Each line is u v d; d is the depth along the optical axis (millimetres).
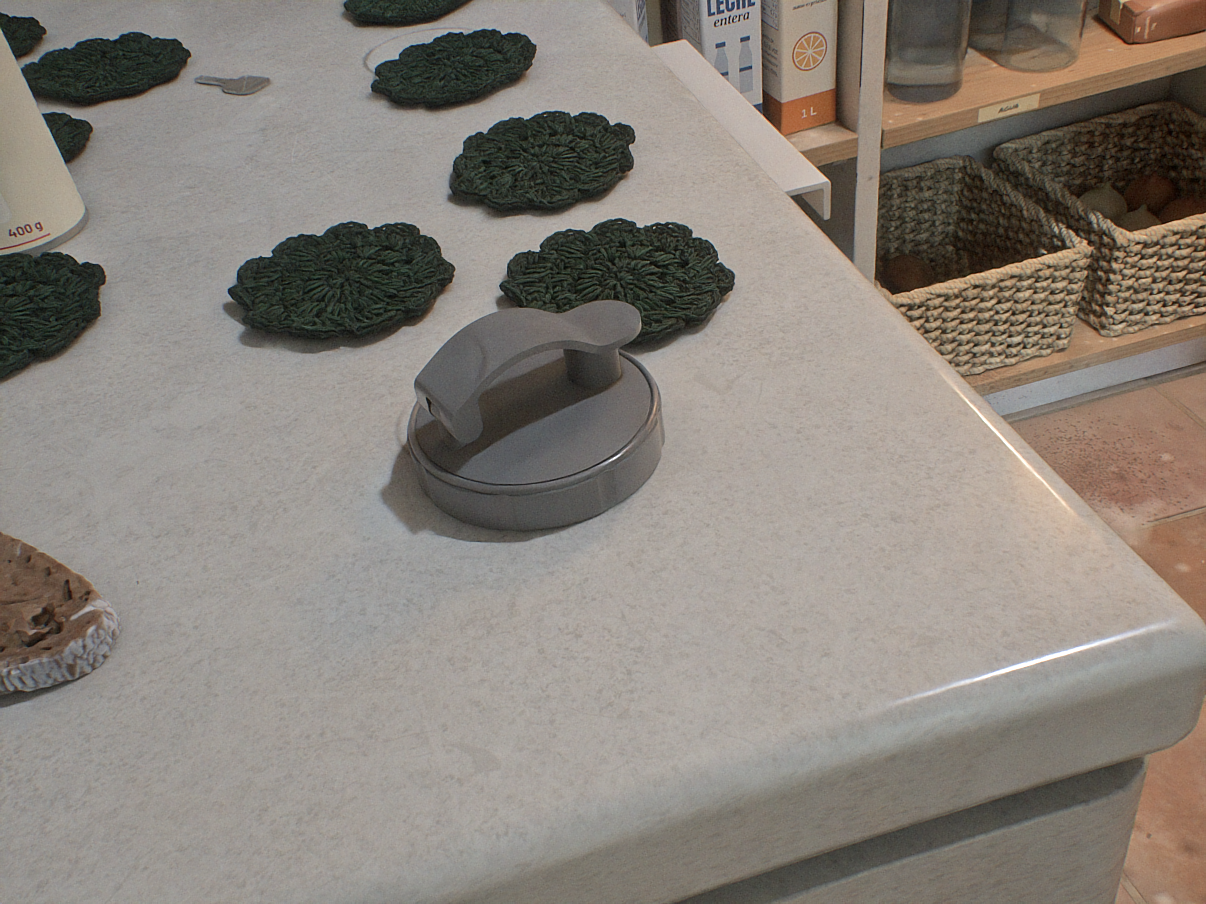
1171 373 1796
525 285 547
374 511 441
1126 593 371
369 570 416
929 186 1860
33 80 818
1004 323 1639
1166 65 1439
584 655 374
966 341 1639
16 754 371
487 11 861
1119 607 367
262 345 541
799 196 1605
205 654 394
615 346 436
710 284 528
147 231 642
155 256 619
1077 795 392
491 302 549
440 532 427
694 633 376
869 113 1366
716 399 471
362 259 588
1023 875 406
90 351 552
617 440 424
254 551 431
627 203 610
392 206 637
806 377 476
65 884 334
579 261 560
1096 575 378
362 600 405
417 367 513
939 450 432
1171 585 1477
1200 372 1791
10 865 341
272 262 589
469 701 365
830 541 402
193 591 418
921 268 1777
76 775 362
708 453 445
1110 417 1731
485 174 644
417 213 627
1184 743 1305
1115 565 380
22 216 620
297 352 533
